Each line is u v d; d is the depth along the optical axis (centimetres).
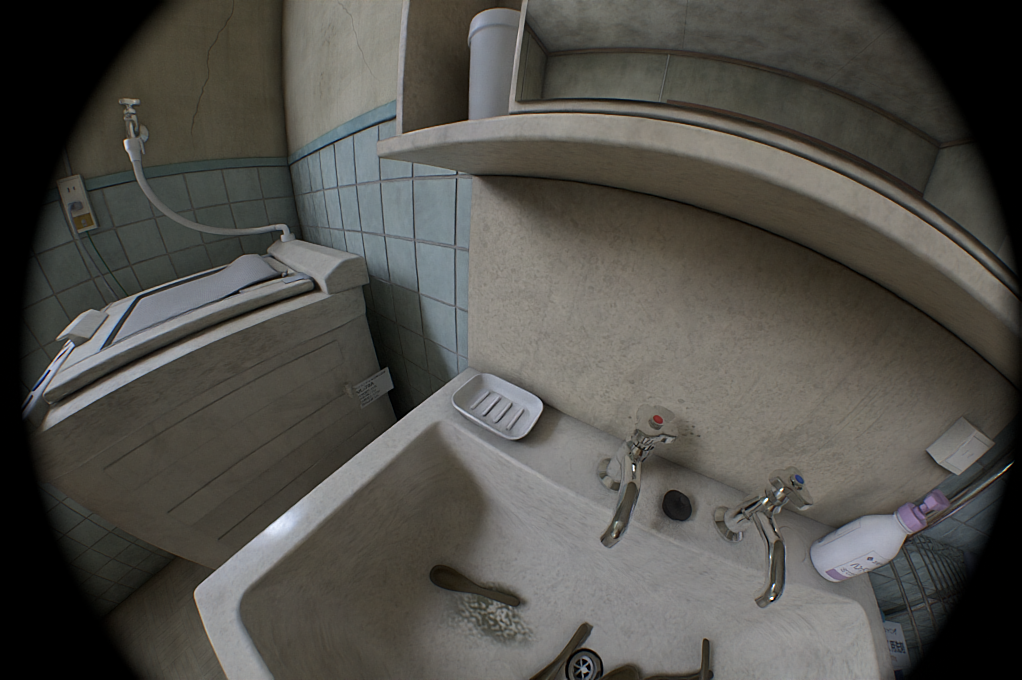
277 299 28.6
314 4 19.6
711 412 24.0
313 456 38.1
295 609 12.9
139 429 11.8
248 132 36.0
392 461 25.9
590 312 26.7
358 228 44.8
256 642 8.0
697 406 24.7
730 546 19.6
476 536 31.4
